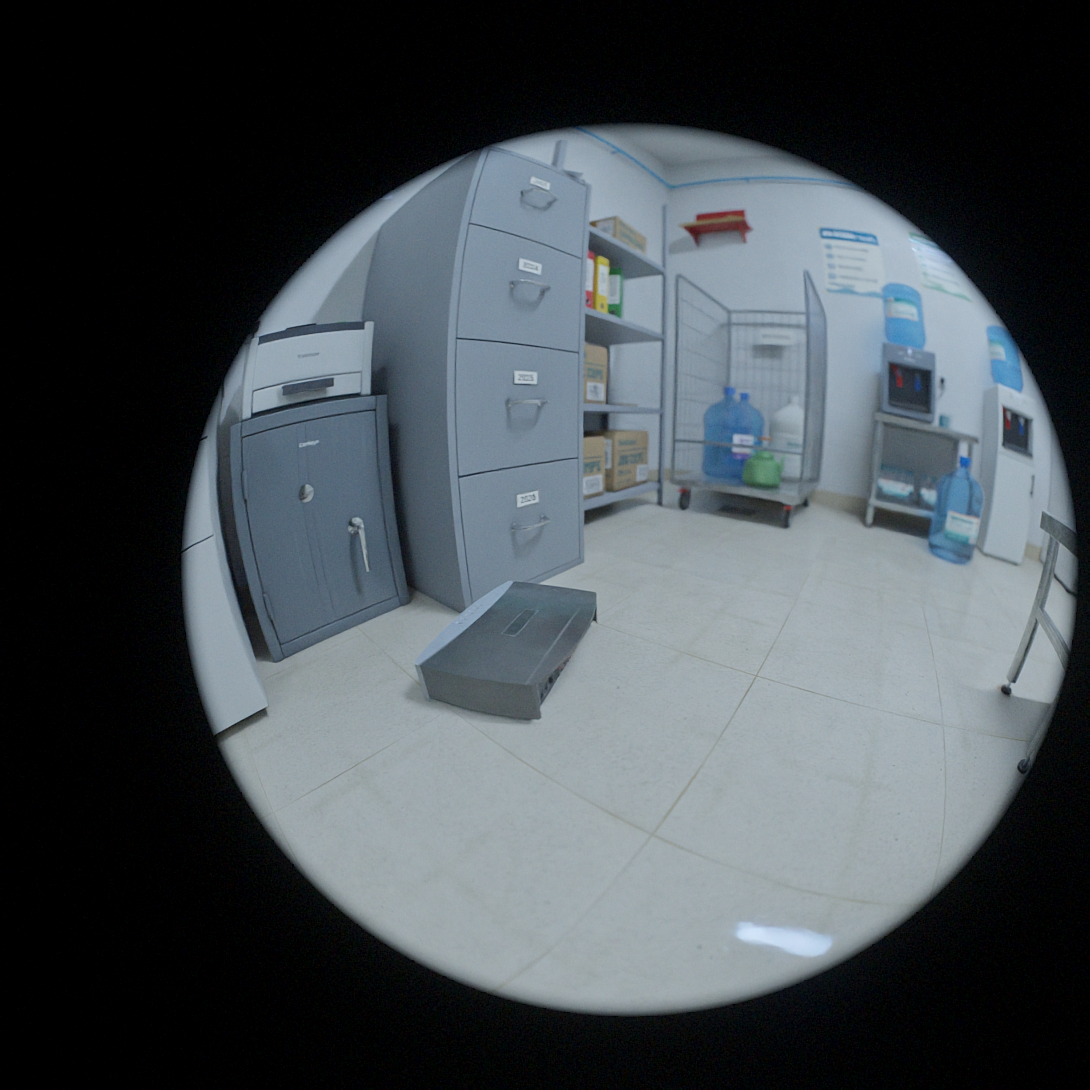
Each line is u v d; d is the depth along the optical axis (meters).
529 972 0.221
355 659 0.717
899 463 1.995
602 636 0.873
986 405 1.442
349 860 0.297
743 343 2.289
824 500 2.345
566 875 0.356
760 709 0.643
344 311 0.846
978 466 1.675
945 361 1.584
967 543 1.321
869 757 0.506
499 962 0.227
